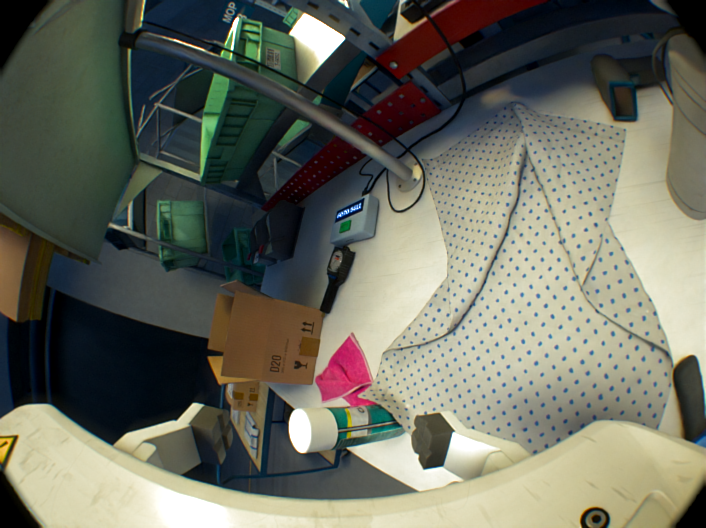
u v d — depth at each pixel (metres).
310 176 0.856
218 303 0.746
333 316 0.614
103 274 1.988
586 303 0.210
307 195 0.994
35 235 0.225
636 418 0.111
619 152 0.185
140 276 2.328
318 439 0.254
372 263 0.553
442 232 0.420
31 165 0.144
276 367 0.546
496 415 0.257
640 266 0.158
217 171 0.843
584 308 0.211
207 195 1.367
